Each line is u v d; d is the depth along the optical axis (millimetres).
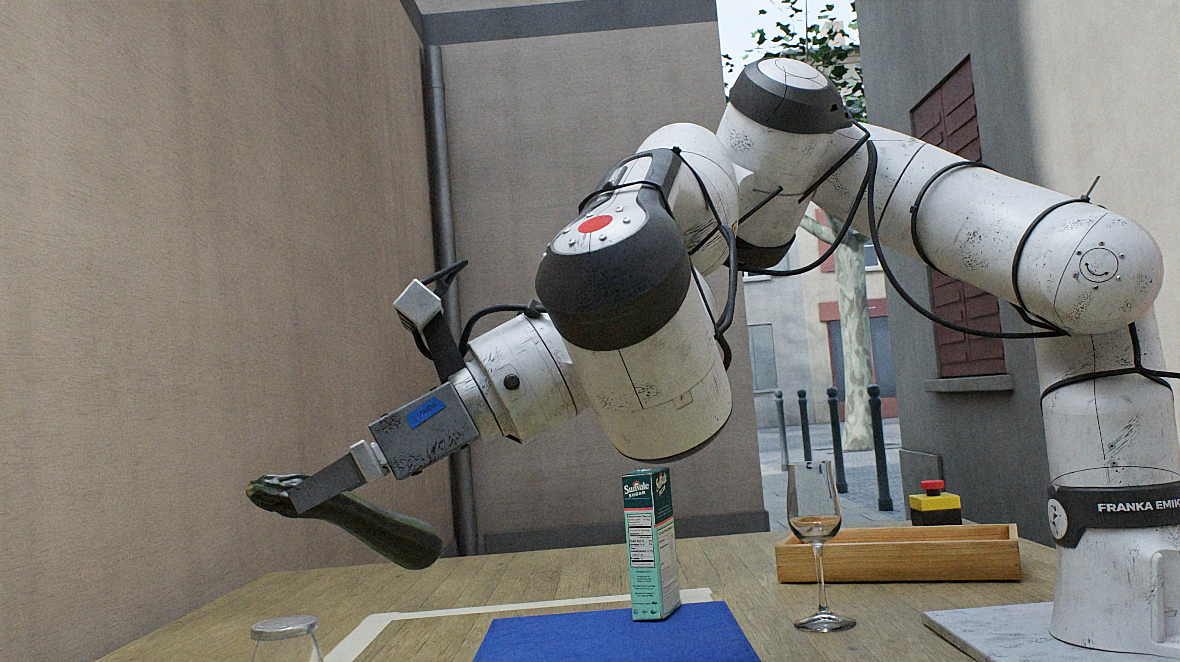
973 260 936
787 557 1340
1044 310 887
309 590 1615
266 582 1737
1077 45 3836
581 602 1333
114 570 1456
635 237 603
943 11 5207
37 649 1251
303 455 2388
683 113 4715
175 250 1760
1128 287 822
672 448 660
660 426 649
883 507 7372
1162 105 3305
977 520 5334
